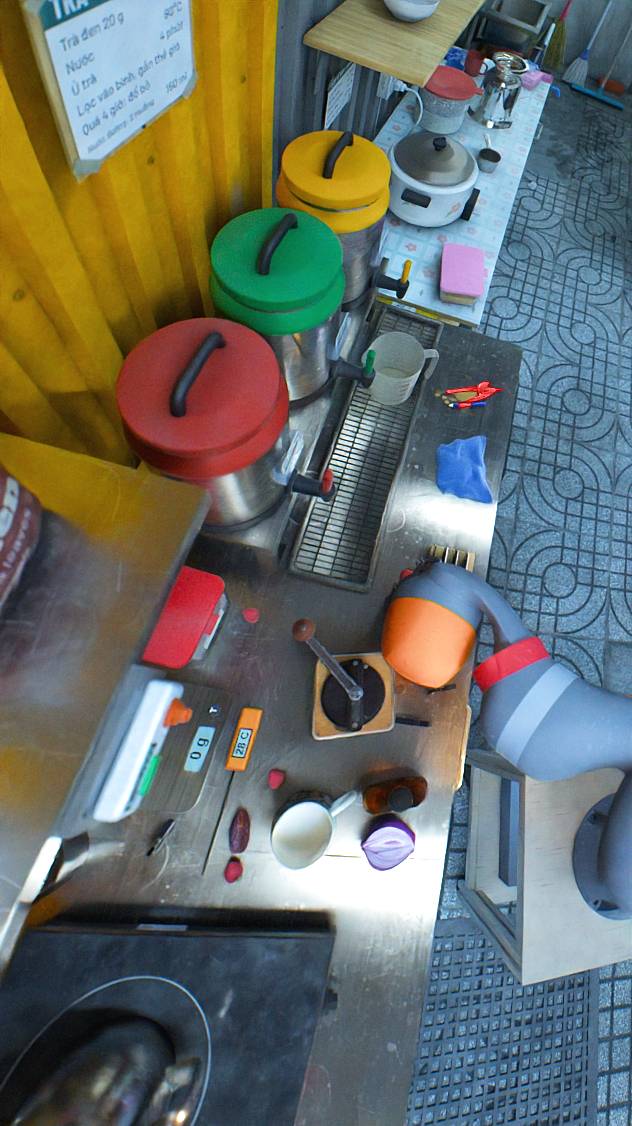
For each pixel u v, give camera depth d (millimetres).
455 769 827
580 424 2408
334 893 656
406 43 1030
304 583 899
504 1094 1013
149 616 388
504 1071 1043
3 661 325
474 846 1233
